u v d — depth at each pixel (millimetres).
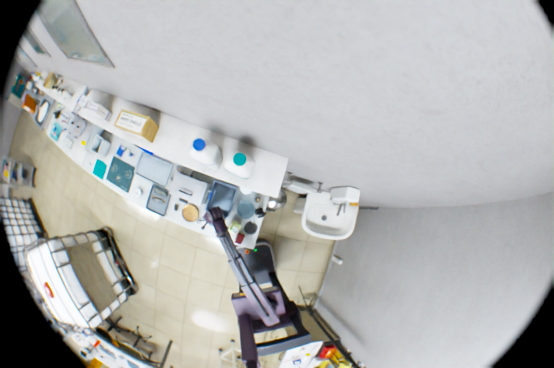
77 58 245
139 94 522
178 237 1649
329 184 1146
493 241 433
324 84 297
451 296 513
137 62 316
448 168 419
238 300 814
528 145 129
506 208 421
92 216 1223
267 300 766
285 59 263
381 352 623
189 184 929
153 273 1389
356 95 298
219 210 825
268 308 724
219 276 1670
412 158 451
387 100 279
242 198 1190
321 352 945
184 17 190
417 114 277
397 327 710
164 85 424
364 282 1350
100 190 1373
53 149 994
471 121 213
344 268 1742
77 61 257
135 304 1097
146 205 937
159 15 178
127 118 518
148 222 1561
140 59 303
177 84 408
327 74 271
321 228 1490
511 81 87
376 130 385
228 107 482
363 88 274
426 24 120
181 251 1613
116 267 1105
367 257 1503
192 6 169
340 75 264
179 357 945
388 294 1016
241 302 814
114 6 122
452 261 668
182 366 856
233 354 1076
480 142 243
